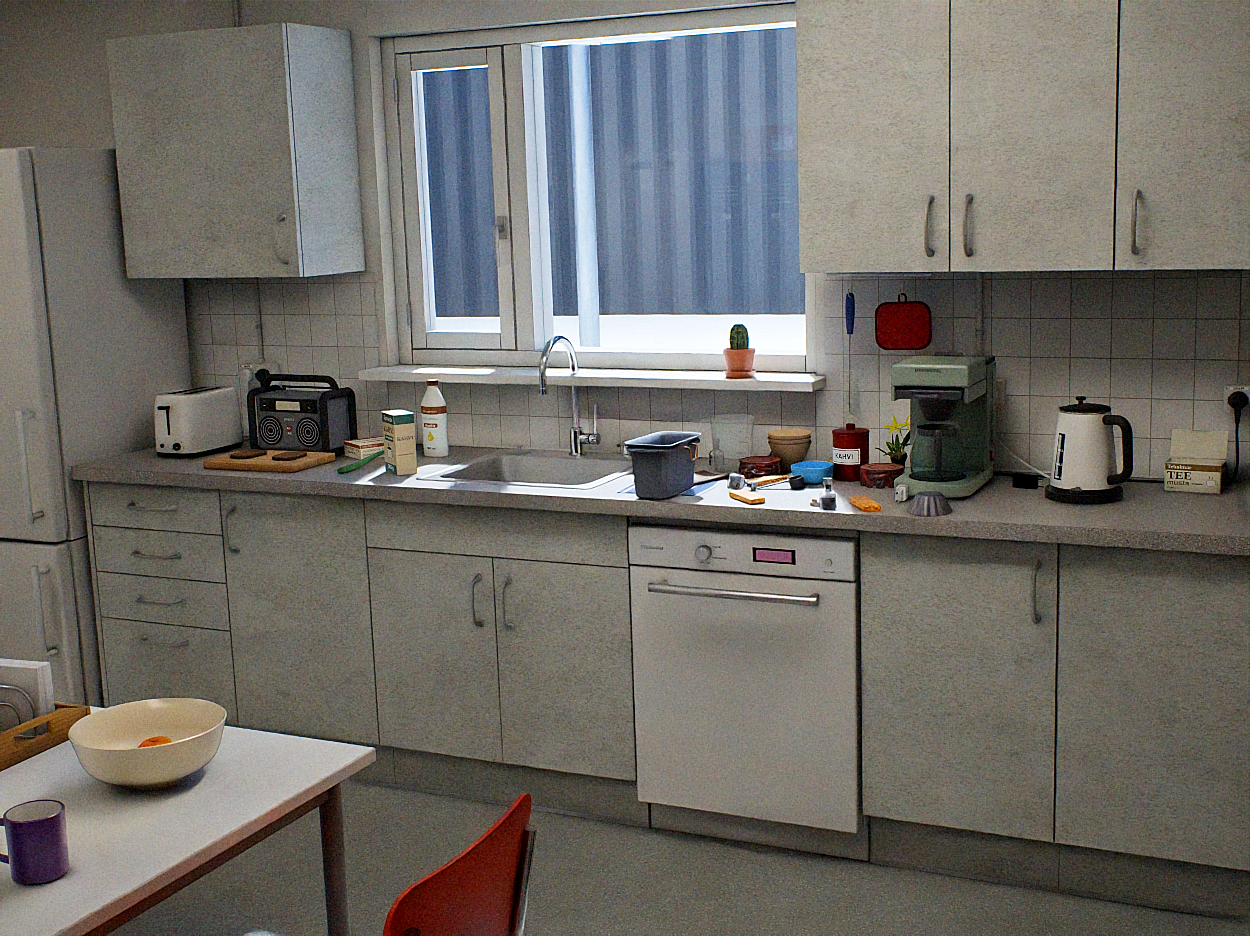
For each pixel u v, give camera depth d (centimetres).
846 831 379.7
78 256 468.0
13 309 456.1
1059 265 360.9
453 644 421.7
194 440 471.7
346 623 436.0
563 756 412.7
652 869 387.4
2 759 262.1
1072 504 364.0
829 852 391.9
